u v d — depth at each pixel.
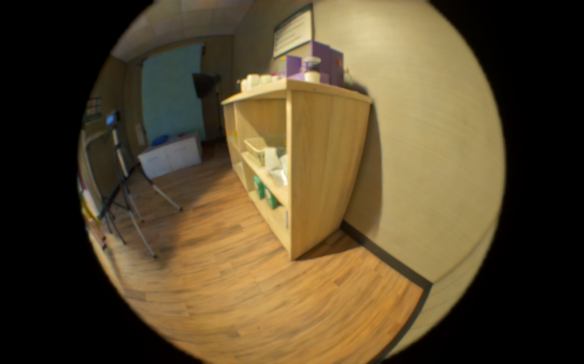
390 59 0.316
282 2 0.552
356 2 0.226
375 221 0.607
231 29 1.572
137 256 0.319
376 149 0.532
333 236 0.806
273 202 0.870
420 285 0.274
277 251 0.714
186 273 0.445
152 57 0.812
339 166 0.504
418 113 0.317
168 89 1.431
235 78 2.179
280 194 0.512
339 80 0.418
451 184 0.236
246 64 1.541
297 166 0.367
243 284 0.494
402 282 0.375
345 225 0.813
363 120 0.493
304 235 0.580
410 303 0.209
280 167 0.674
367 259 0.607
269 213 0.871
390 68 0.338
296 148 0.339
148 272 0.283
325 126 0.370
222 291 0.425
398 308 0.227
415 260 0.367
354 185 0.693
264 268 0.603
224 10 0.853
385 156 0.501
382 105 0.442
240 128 0.829
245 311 0.346
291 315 0.351
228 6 0.778
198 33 1.259
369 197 0.621
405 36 0.193
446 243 0.219
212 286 0.434
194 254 0.589
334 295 0.440
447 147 0.239
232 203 1.086
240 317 0.306
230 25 1.402
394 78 0.345
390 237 0.525
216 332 0.170
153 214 0.767
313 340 0.202
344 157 0.502
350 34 0.389
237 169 1.417
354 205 0.721
